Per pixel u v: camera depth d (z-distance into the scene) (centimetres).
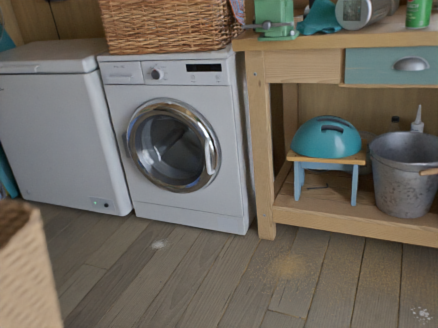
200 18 149.0
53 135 202.6
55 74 183.1
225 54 148.5
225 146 168.3
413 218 156.0
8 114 209.3
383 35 122.2
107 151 193.2
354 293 151.9
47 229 216.9
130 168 197.8
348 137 157.8
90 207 218.0
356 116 198.6
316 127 160.2
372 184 180.0
